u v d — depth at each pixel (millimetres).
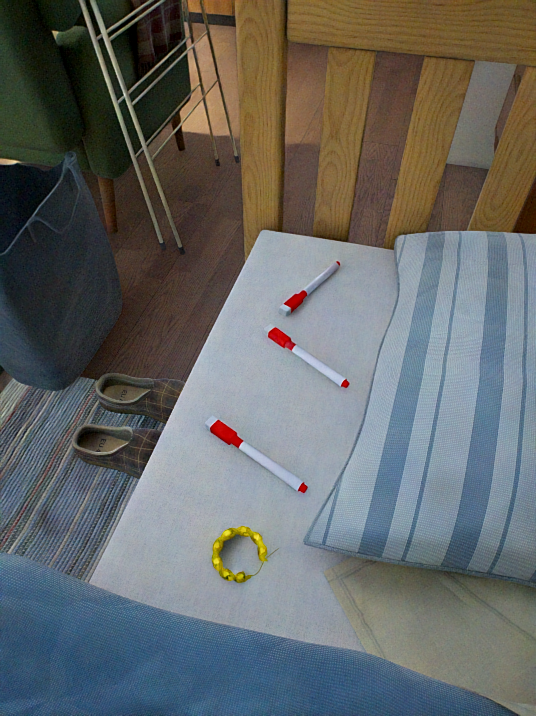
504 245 562
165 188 1800
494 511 378
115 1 1265
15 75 1175
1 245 1119
